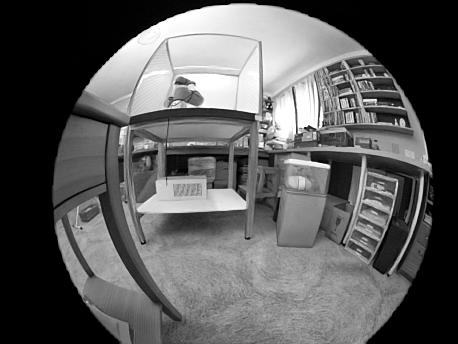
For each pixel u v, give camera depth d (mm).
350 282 343
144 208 645
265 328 239
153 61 278
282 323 251
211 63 1171
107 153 87
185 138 1062
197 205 793
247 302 366
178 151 1361
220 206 803
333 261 544
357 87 456
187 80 540
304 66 1008
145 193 1345
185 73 810
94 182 66
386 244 294
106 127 68
